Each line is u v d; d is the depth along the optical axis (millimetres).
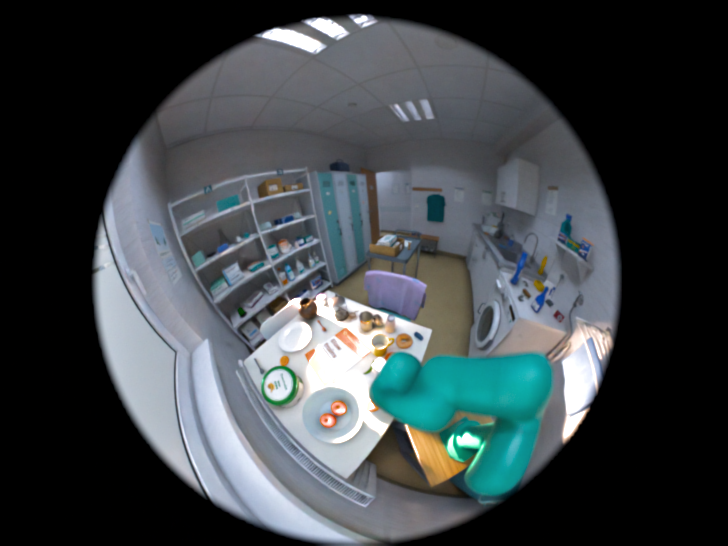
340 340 691
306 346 674
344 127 1398
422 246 3216
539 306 372
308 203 1727
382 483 239
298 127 1128
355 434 313
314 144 1565
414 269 2570
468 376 106
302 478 140
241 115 424
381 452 521
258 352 633
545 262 491
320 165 1838
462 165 1662
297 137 1293
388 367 220
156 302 198
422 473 150
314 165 1753
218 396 240
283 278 1617
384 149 2325
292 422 343
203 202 755
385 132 1633
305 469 189
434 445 211
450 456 149
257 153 1008
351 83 437
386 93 586
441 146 1658
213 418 158
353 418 359
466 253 2594
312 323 811
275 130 993
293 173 1543
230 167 837
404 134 1656
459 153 1542
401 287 1014
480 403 74
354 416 363
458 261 2654
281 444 272
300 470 183
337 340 692
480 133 850
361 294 2144
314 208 1640
